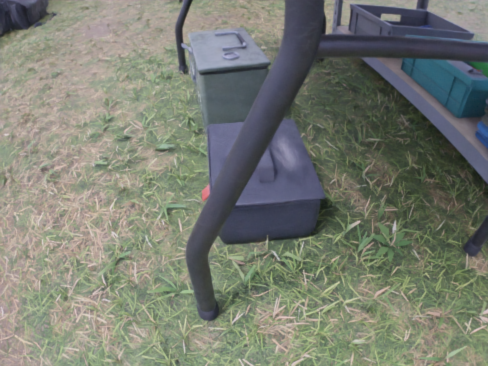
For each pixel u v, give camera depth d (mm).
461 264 522
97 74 1193
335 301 498
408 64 857
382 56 233
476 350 403
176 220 637
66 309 495
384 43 224
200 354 445
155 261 568
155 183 716
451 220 601
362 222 614
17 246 592
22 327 464
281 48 226
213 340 461
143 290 526
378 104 944
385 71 943
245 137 268
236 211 523
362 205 646
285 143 618
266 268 531
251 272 530
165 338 464
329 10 1821
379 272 530
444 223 597
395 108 927
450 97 709
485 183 676
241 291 521
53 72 1272
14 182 741
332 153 771
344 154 767
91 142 846
